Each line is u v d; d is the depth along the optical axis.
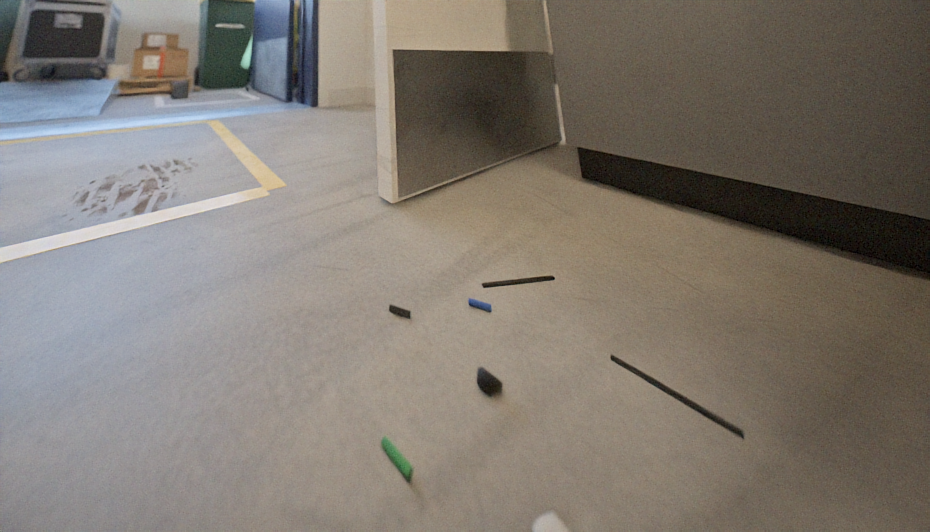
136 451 0.217
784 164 0.452
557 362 0.279
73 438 0.225
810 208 0.462
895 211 0.383
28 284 0.379
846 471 0.205
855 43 0.415
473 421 0.234
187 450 0.217
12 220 0.530
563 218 0.527
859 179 0.404
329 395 0.252
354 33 1.964
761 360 0.279
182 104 1.866
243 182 0.687
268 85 2.235
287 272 0.398
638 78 0.596
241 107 1.745
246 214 0.546
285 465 0.209
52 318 0.329
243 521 0.184
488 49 0.831
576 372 0.270
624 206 0.568
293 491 0.196
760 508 0.188
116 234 0.486
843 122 0.417
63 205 0.584
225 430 0.229
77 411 0.242
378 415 0.238
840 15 0.426
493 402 0.247
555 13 0.732
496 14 0.886
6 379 0.266
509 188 0.648
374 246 0.451
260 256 0.430
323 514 0.187
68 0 2.222
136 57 2.392
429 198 0.604
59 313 0.335
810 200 0.462
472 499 0.193
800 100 0.446
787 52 0.459
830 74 0.428
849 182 0.409
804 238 0.464
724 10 0.513
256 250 0.444
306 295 0.359
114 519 0.185
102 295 0.361
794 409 0.241
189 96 2.270
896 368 0.272
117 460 0.212
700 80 0.529
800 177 0.440
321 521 0.184
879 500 0.191
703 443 0.220
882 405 0.243
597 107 0.646
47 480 0.202
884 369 0.271
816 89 0.436
